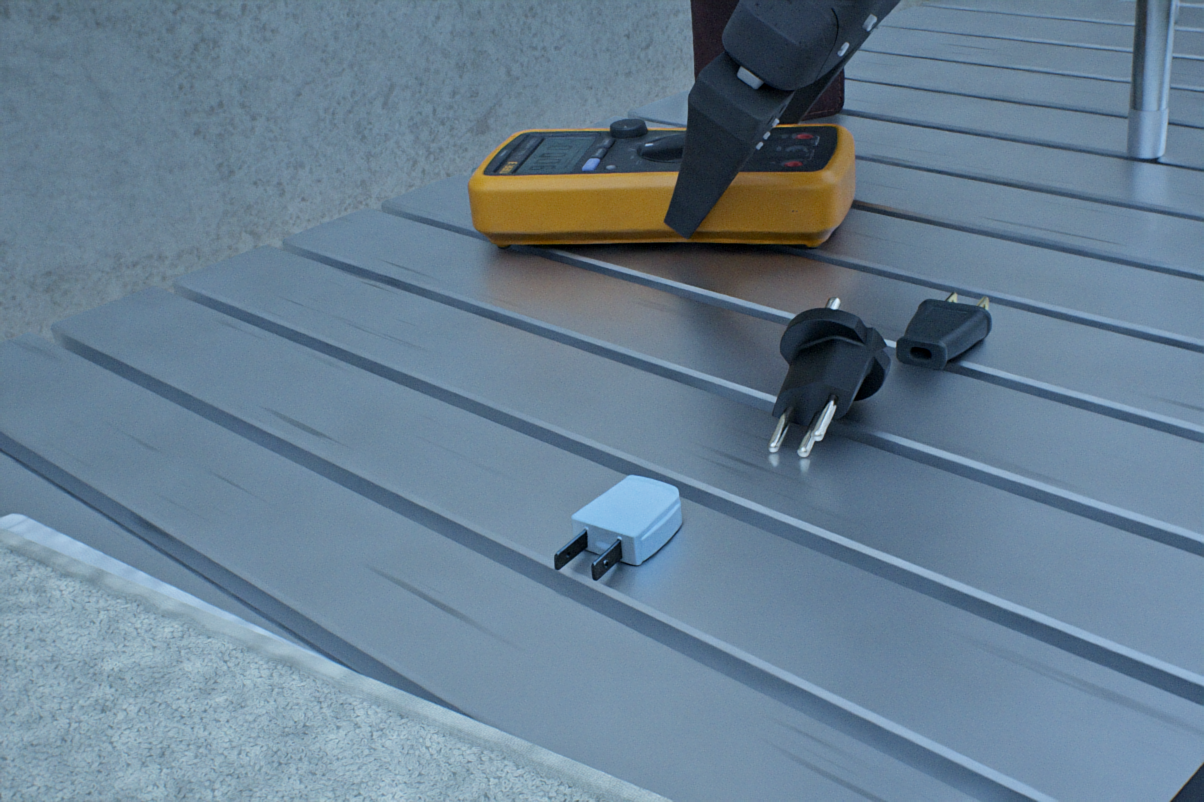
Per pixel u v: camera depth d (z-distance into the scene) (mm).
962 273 624
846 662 394
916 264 638
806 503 469
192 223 829
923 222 693
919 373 544
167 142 806
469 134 951
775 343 578
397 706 382
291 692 391
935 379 538
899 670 389
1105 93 840
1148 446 482
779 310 607
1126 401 510
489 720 386
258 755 369
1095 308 581
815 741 367
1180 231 645
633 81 1042
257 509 497
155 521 497
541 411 543
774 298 618
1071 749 356
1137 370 530
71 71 758
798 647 402
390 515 485
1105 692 374
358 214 765
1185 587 411
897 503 464
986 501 460
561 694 393
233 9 813
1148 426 503
